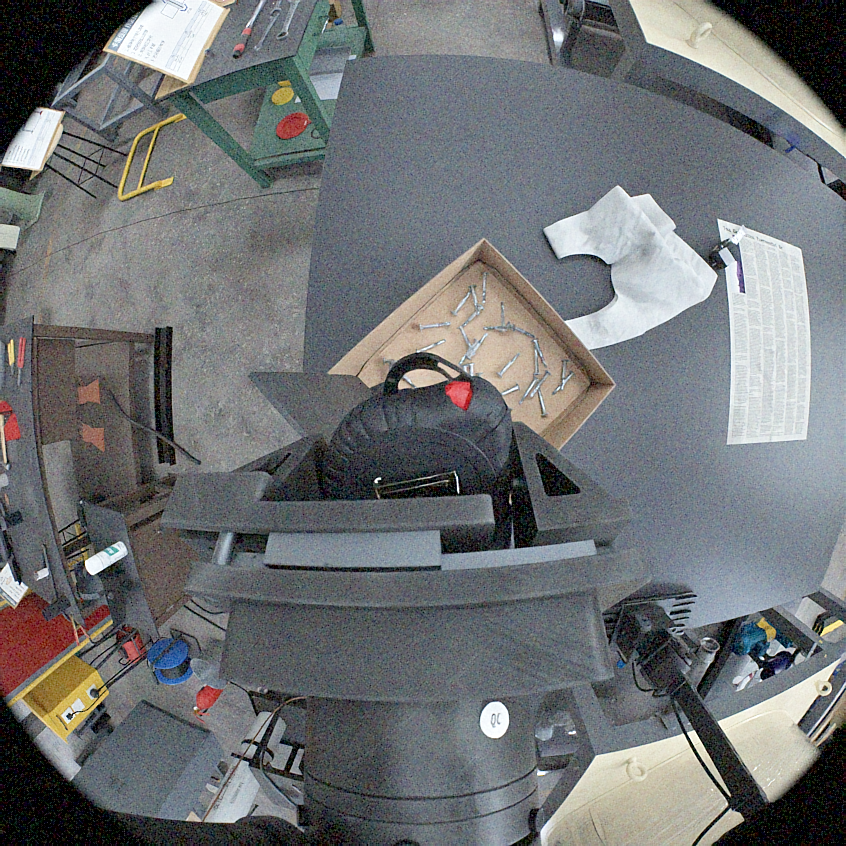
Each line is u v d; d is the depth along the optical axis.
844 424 0.534
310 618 0.061
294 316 1.455
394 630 0.059
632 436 0.573
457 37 1.171
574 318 0.549
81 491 1.478
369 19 1.153
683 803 0.533
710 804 0.465
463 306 0.553
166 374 1.481
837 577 1.539
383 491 0.109
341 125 0.508
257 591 0.061
